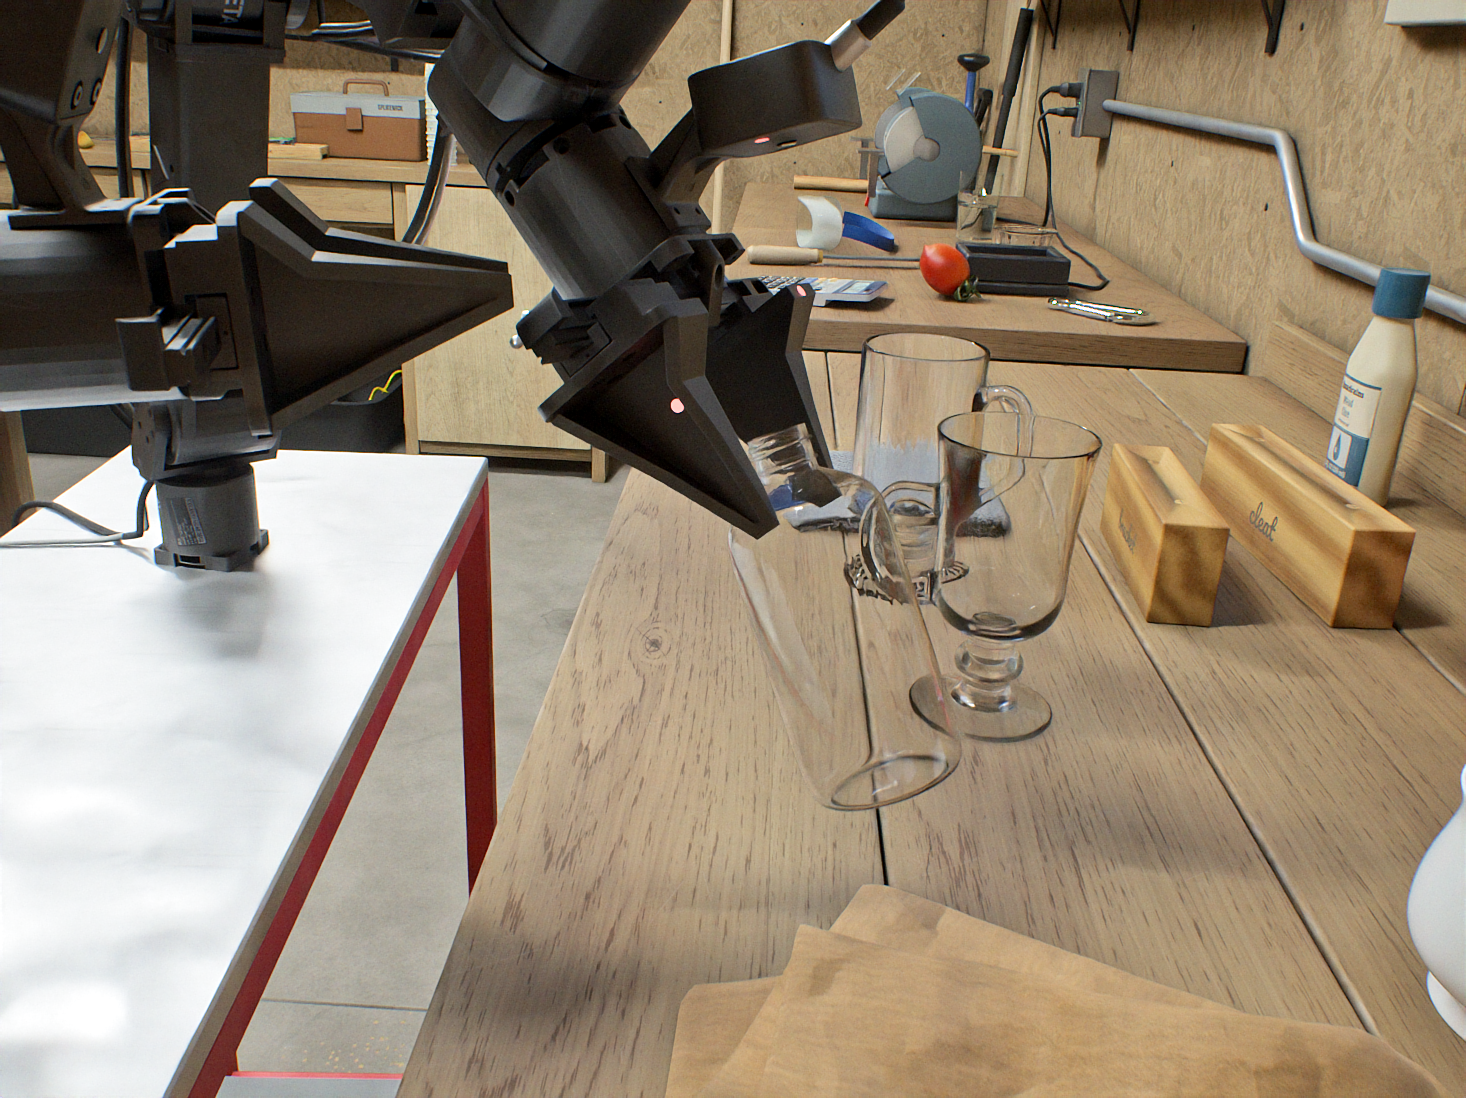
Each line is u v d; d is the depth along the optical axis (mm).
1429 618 784
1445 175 1067
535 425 3634
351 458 1052
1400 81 1155
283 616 768
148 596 785
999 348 1495
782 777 580
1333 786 595
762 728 621
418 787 2181
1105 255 2081
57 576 807
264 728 646
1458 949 425
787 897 498
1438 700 682
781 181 3839
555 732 608
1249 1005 453
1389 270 940
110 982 472
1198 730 640
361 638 745
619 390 435
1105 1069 367
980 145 2238
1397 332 939
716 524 880
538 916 481
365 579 824
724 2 3629
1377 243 1182
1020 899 504
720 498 436
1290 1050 356
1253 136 1455
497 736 2350
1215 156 1639
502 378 3587
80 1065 434
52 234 351
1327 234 1291
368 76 3777
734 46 3706
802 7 3660
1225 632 751
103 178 3445
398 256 400
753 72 406
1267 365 1365
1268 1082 353
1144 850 539
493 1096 399
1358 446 964
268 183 396
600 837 530
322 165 3388
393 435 3934
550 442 3651
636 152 449
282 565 839
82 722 643
